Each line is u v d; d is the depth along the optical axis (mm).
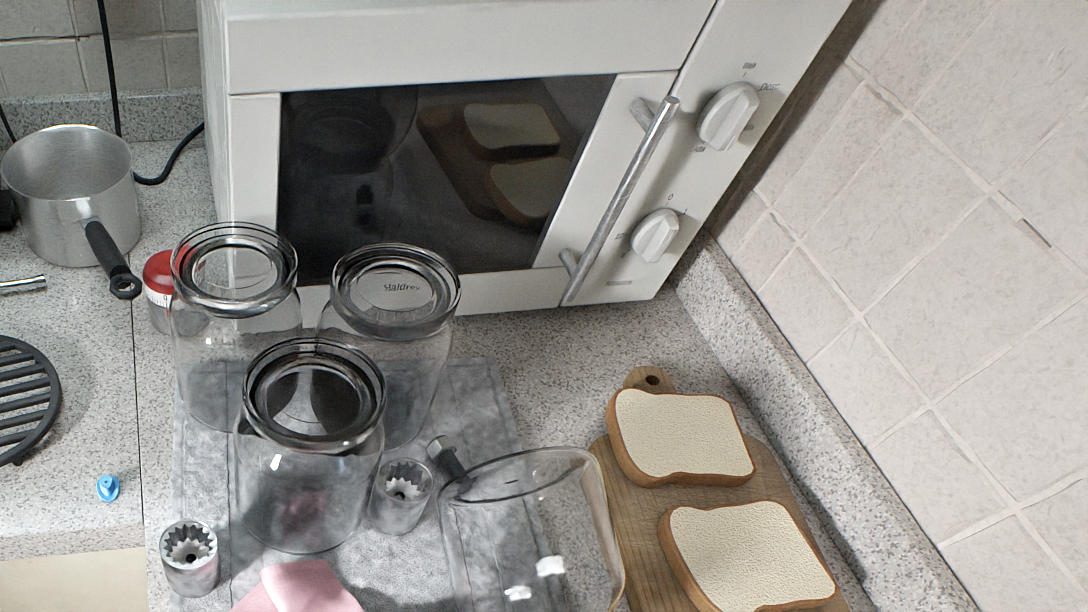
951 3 424
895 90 463
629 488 531
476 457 560
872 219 488
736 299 594
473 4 402
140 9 683
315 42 408
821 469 530
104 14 639
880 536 489
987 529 437
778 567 483
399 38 411
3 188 739
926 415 466
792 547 491
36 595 704
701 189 536
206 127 696
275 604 476
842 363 523
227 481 545
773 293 577
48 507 536
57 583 685
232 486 543
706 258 622
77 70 726
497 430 574
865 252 495
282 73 421
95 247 583
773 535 496
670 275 671
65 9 676
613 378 611
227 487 542
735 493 530
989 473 434
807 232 542
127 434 573
